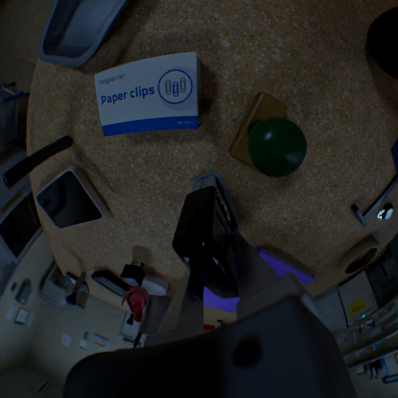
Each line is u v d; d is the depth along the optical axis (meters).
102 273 0.279
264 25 0.063
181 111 0.090
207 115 0.110
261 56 0.079
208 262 0.079
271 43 0.071
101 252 0.246
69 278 0.379
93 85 0.095
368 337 0.946
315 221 0.161
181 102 0.087
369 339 0.899
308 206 0.150
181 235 0.084
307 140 0.111
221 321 0.433
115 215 0.183
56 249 0.290
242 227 0.174
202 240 0.076
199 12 0.061
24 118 0.734
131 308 0.244
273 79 0.088
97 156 0.136
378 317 0.951
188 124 0.095
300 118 0.102
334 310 1.684
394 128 0.075
